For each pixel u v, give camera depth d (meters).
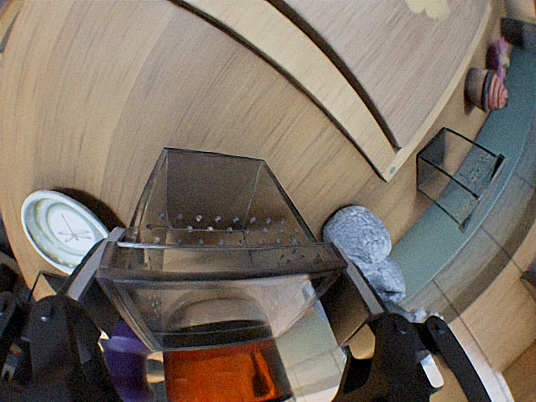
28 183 0.075
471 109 0.169
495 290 0.145
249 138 0.123
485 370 0.091
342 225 0.170
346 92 0.110
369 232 0.153
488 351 0.106
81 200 0.104
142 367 0.177
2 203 0.064
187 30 0.072
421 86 0.112
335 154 0.151
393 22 0.076
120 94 0.079
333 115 0.119
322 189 0.170
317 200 0.177
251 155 0.131
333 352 0.335
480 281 0.174
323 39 0.082
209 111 0.104
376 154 0.151
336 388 0.283
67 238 0.107
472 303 0.172
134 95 0.083
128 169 0.107
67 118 0.071
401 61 0.096
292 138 0.132
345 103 0.114
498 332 0.108
